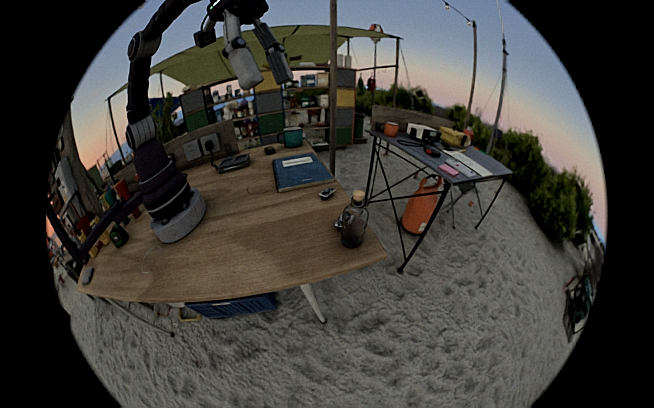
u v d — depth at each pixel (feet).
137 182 1.524
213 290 0.662
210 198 1.273
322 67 5.383
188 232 0.937
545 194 3.465
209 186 1.441
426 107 19.513
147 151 0.562
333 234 0.970
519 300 1.902
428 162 1.900
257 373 1.719
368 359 1.992
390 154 8.542
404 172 6.880
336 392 1.554
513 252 3.156
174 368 1.213
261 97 5.599
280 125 6.785
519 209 5.062
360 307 2.758
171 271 0.695
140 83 0.243
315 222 1.045
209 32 0.224
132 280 0.546
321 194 1.202
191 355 1.618
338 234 0.970
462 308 2.389
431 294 2.795
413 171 7.029
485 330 1.805
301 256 0.853
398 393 1.400
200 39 0.224
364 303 2.815
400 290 2.961
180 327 1.991
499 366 0.941
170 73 4.803
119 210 0.522
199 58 5.160
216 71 7.789
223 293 0.660
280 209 1.143
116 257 0.623
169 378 0.955
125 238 0.773
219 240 0.916
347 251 0.877
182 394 0.816
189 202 0.981
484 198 5.615
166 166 0.735
